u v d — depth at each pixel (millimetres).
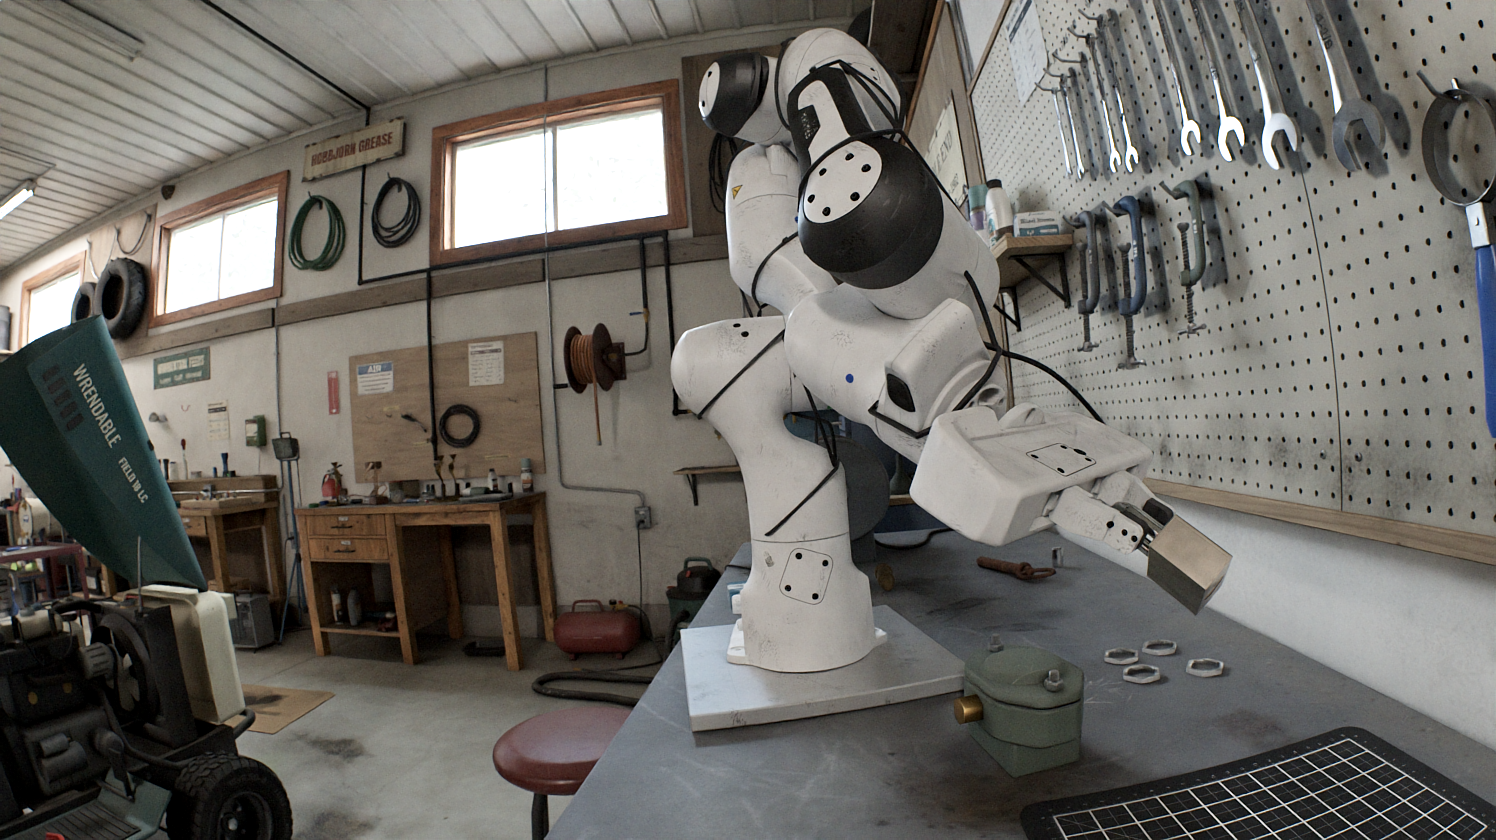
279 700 2607
